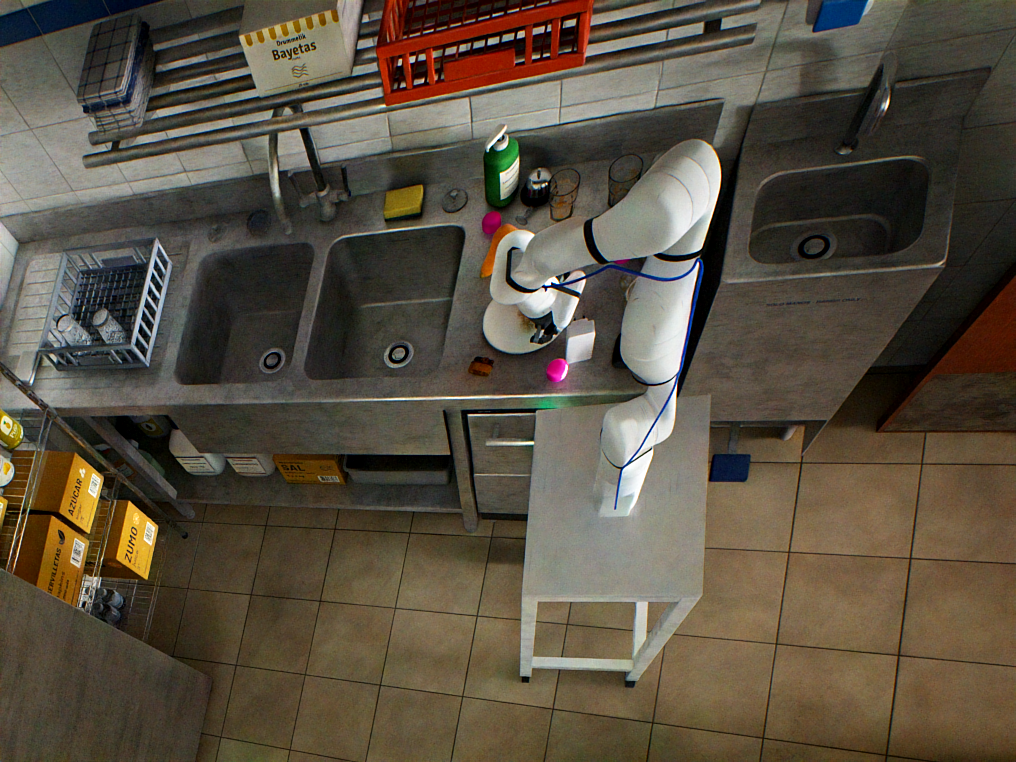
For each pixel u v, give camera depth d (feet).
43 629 5.751
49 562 7.436
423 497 7.970
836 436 7.087
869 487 6.912
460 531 8.349
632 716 7.346
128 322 6.978
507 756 7.734
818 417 6.269
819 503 7.045
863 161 4.858
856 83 4.672
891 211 5.057
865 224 5.175
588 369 5.258
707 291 5.646
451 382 5.642
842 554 6.905
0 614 5.278
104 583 10.152
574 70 3.895
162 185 6.671
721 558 7.285
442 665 8.163
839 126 4.899
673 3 4.450
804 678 6.848
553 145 5.451
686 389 6.264
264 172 6.296
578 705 7.555
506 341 5.489
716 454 6.955
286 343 7.259
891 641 6.642
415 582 8.447
